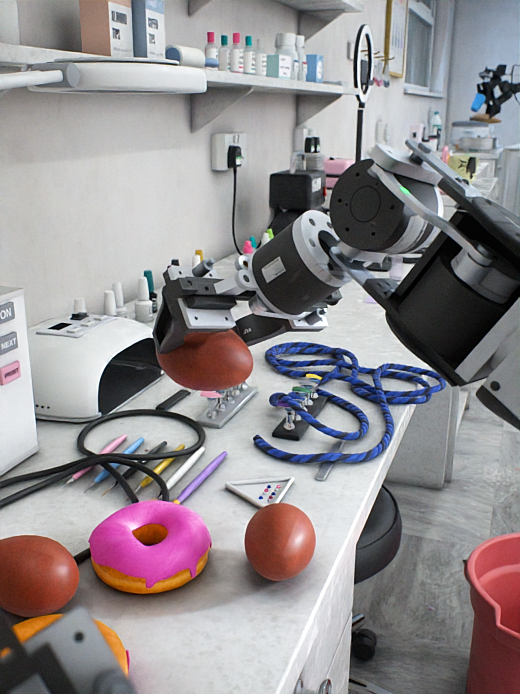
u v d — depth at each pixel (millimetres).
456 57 6099
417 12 4965
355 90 2375
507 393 398
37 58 880
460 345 432
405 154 455
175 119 1637
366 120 3428
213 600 584
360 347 1210
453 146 5502
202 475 767
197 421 906
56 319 1033
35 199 1206
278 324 596
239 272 504
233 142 1866
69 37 1244
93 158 1351
